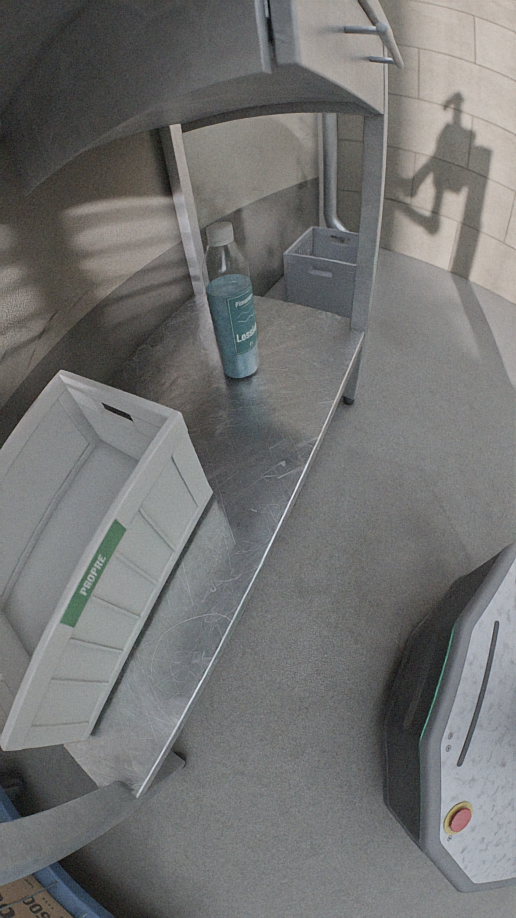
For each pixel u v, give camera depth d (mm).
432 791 194
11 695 209
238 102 254
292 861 295
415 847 261
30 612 364
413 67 508
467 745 212
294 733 451
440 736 230
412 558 595
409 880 210
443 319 1046
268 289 1218
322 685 494
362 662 505
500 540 572
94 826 144
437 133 753
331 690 486
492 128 531
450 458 708
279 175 919
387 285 1205
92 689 274
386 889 211
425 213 1155
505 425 741
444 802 179
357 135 998
